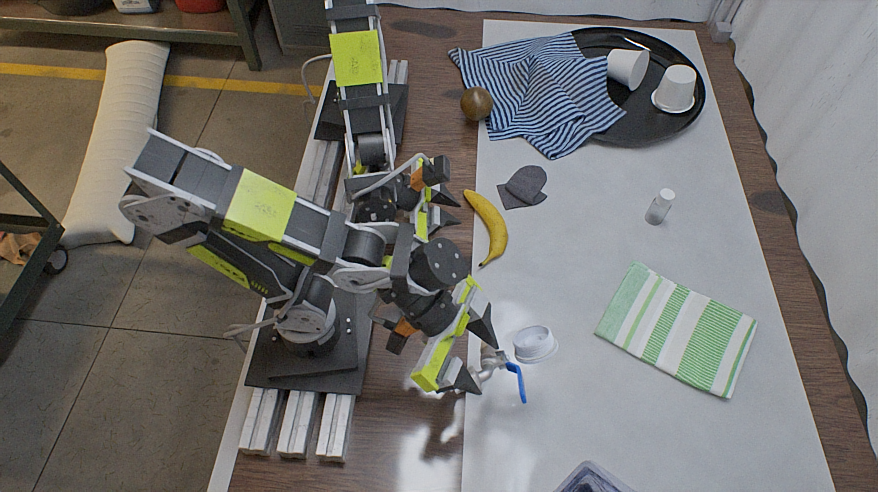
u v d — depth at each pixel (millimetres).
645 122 1255
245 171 623
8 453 1619
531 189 1129
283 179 2216
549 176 1170
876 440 853
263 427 834
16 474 1587
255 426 841
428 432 870
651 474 836
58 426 1664
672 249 1066
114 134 2189
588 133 1190
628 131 1238
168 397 1715
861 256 933
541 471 837
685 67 1244
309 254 630
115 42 2706
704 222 1103
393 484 827
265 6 2881
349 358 875
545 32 1450
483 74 1349
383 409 890
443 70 1363
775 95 1205
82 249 2023
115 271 1971
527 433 869
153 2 2491
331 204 1126
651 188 1152
